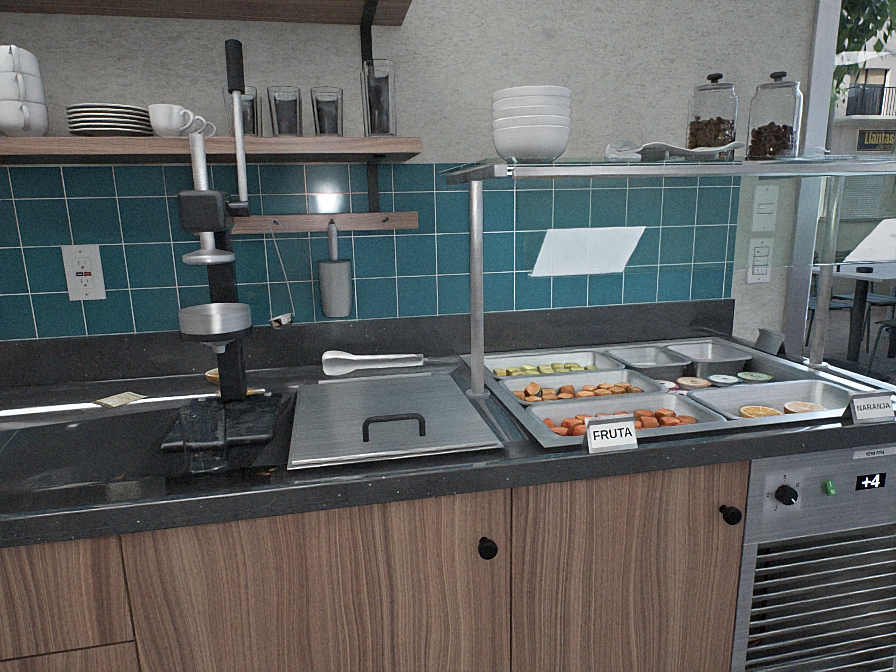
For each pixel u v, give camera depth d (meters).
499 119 1.076
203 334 0.928
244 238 1.337
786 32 1.495
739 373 1.369
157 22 1.217
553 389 1.252
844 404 1.152
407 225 1.376
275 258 1.359
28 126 1.044
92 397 1.198
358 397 1.131
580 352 1.482
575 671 1.004
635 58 1.431
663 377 1.376
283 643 0.883
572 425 1.056
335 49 1.294
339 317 1.417
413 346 1.448
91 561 0.800
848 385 1.162
